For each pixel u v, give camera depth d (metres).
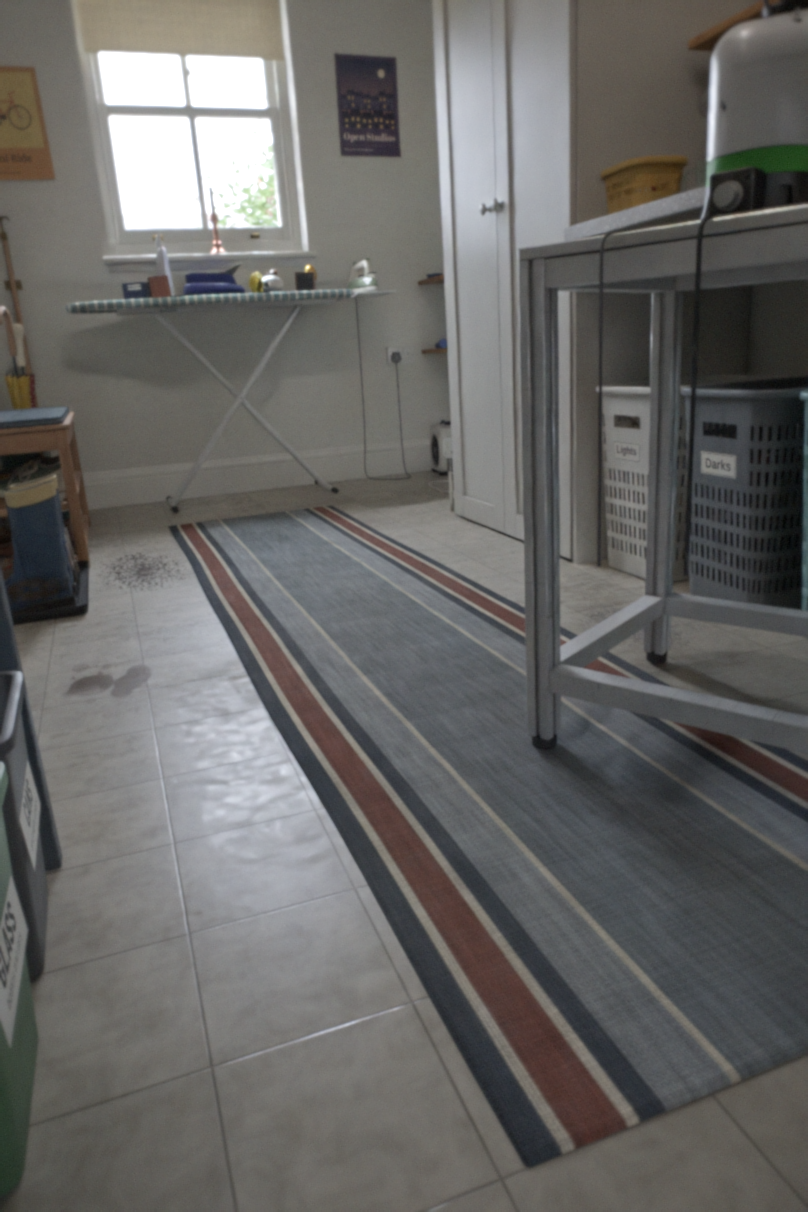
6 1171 0.655
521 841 1.076
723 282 1.359
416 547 2.721
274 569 2.546
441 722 1.431
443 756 1.312
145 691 1.667
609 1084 0.718
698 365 2.355
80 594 2.404
